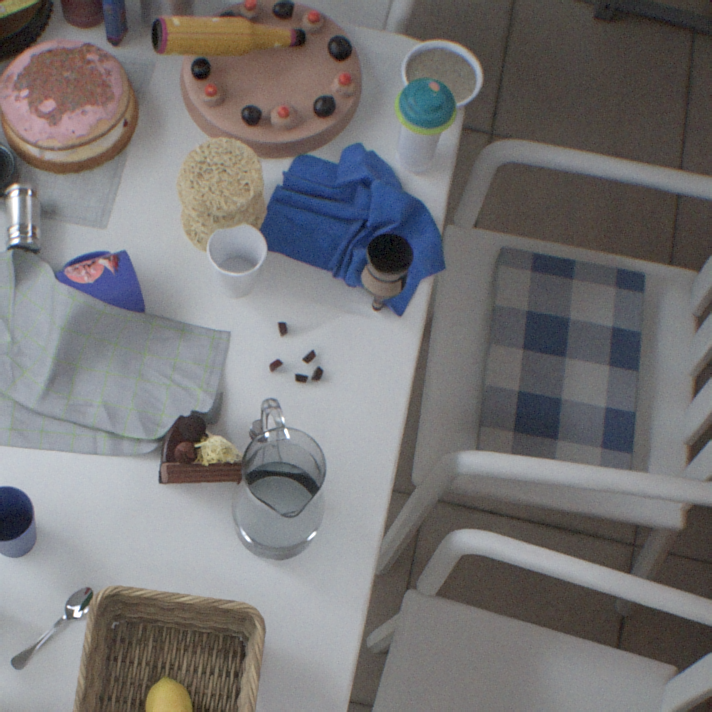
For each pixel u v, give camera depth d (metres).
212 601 1.822
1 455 1.984
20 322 2.030
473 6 3.008
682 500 2.047
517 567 2.697
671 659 2.655
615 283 2.329
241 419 1.998
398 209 2.030
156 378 2.002
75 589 1.939
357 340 2.028
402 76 2.080
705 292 2.280
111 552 1.951
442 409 2.314
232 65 2.098
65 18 2.155
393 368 2.018
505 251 2.341
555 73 2.967
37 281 2.038
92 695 1.857
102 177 2.090
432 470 2.200
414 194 2.087
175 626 1.918
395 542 2.539
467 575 2.693
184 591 1.939
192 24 2.005
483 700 2.199
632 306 2.319
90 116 2.026
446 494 2.731
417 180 2.093
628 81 2.965
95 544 1.954
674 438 2.305
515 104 2.945
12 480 1.976
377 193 2.033
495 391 2.279
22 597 1.936
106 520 1.962
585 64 2.974
